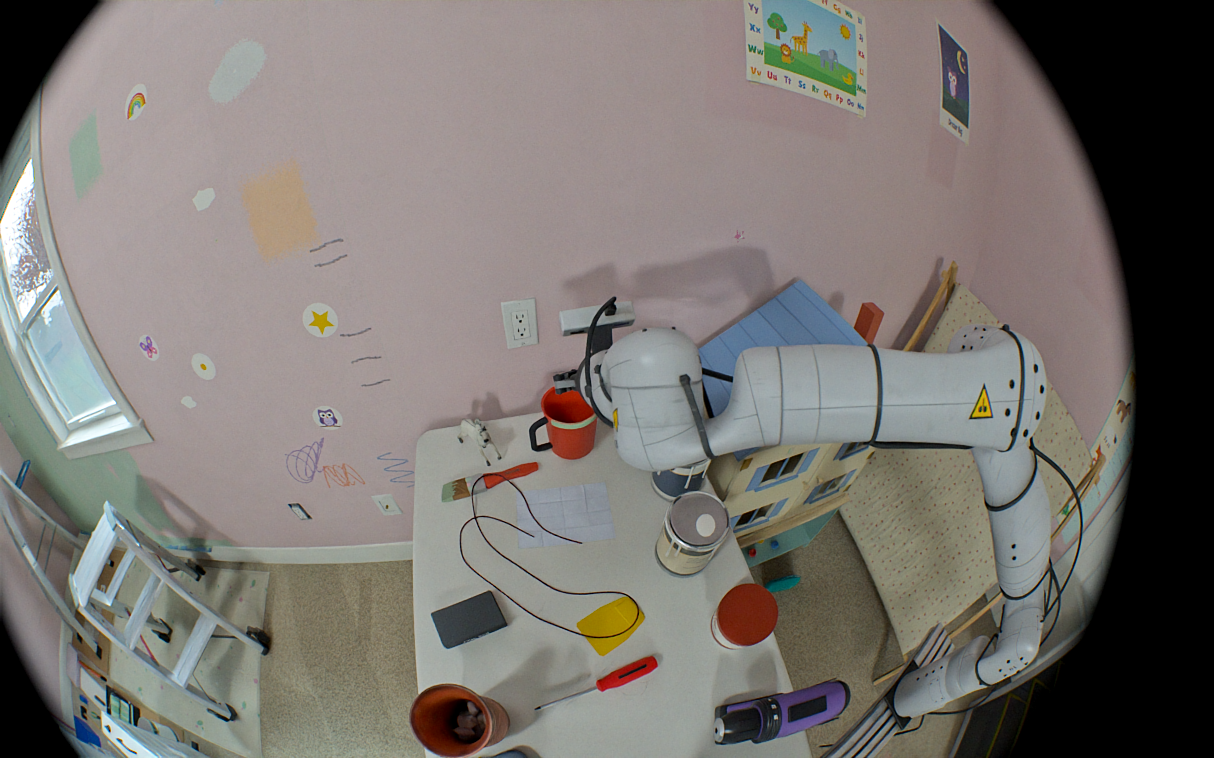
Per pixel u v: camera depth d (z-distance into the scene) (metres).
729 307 0.900
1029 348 0.107
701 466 0.662
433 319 0.801
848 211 0.742
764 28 0.442
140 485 0.956
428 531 0.732
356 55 0.425
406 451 1.044
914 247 0.829
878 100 0.516
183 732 0.612
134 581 1.123
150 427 0.801
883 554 0.991
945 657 0.249
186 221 0.507
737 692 0.456
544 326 0.859
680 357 0.263
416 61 0.461
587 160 0.634
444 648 0.560
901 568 0.897
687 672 0.501
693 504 0.601
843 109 0.552
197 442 0.883
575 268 0.779
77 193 0.289
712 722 0.426
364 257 0.681
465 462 0.853
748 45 0.474
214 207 0.516
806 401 0.218
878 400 0.191
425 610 0.612
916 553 0.857
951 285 0.812
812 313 0.762
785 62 0.492
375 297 0.741
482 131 0.571
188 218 0.505
